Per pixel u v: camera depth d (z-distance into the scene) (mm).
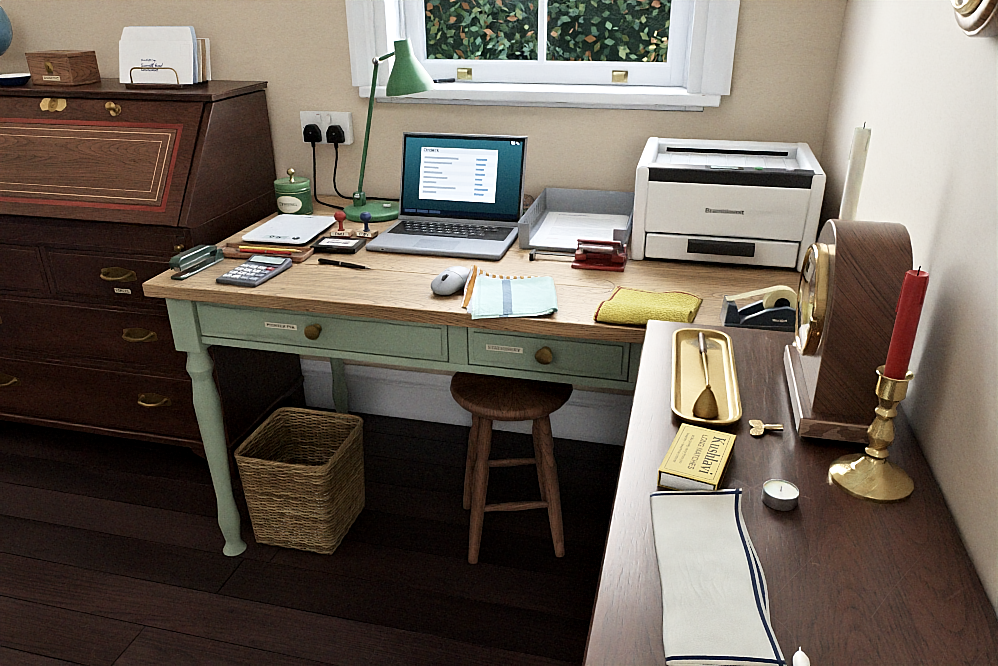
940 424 908
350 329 1603
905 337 804
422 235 1881
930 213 1023
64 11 2304
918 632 683
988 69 866
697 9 1884
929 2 1123
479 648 1686
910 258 892
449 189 1968
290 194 2055
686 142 1906
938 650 665
